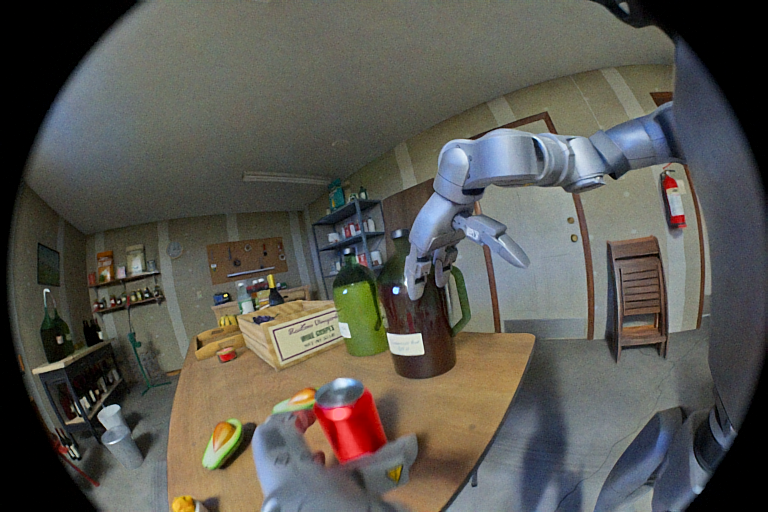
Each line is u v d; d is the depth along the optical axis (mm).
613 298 1138
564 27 449
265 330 530
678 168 571
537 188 1510
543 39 642
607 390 776
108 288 1478
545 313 1655
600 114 926
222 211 2906
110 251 1481
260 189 2647
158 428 838
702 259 547
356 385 222
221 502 108
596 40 420
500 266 1881
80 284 966
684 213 637
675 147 77
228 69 686
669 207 697
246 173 2046
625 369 837
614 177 180
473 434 227
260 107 1173
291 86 1069
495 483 553
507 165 153
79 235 939
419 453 214
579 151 172
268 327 538
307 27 597
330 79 1108
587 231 1296
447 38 807
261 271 3451
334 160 2438
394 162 2431
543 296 1651
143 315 1914
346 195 2890
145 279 1997
